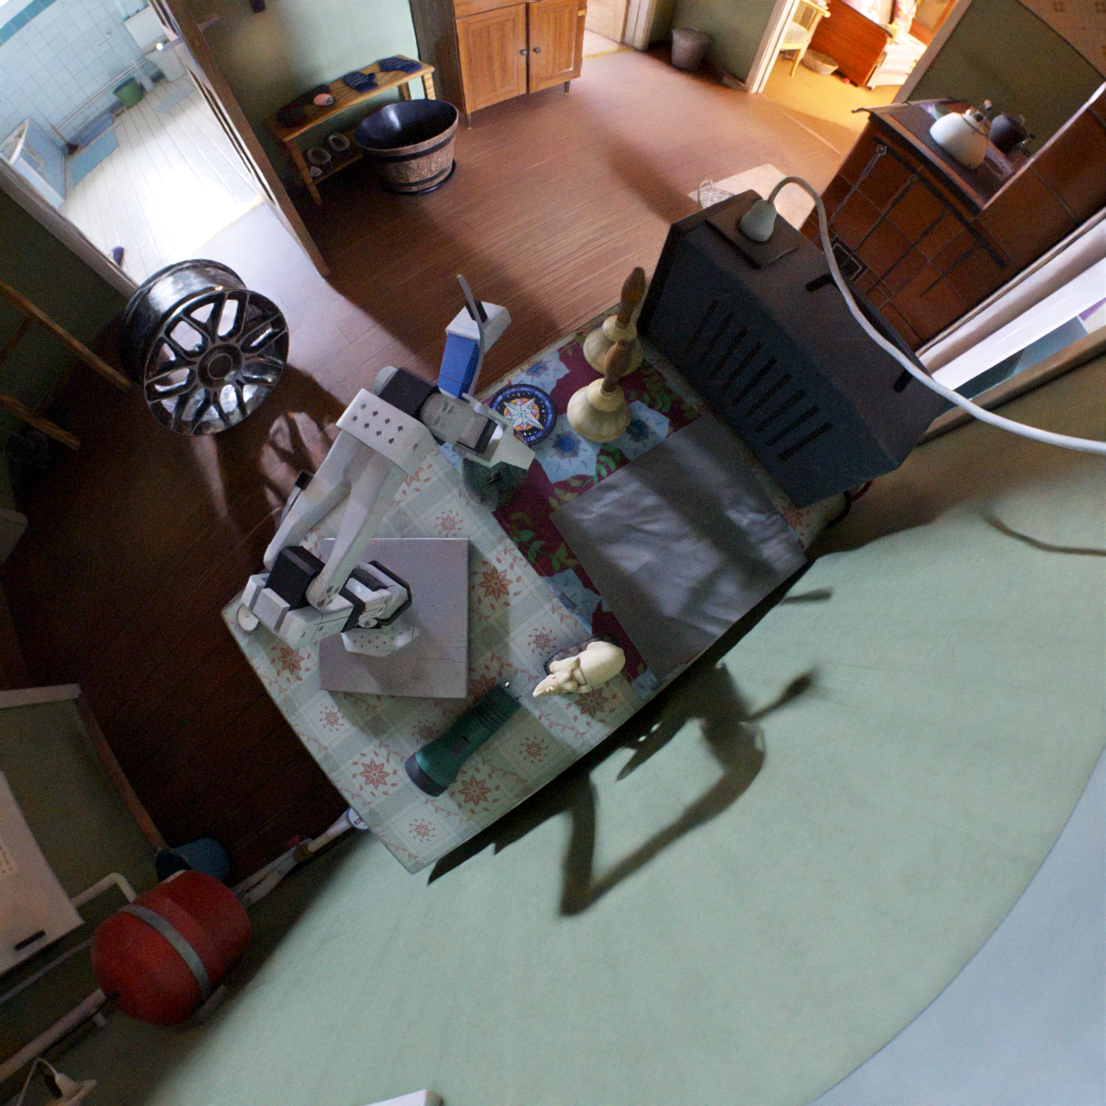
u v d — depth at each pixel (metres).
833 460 0.409
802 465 0.459
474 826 0.476
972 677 0.173
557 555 0.519
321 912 0.583
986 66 0.608
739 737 0.330
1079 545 0.149
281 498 1.305
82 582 1.255
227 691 1.217
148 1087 0.176
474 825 0.476
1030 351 0.857
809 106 1.703
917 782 0.156
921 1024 0.055
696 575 0.514
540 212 1.472
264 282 1.428
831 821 0.182
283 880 1.069
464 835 0.474
